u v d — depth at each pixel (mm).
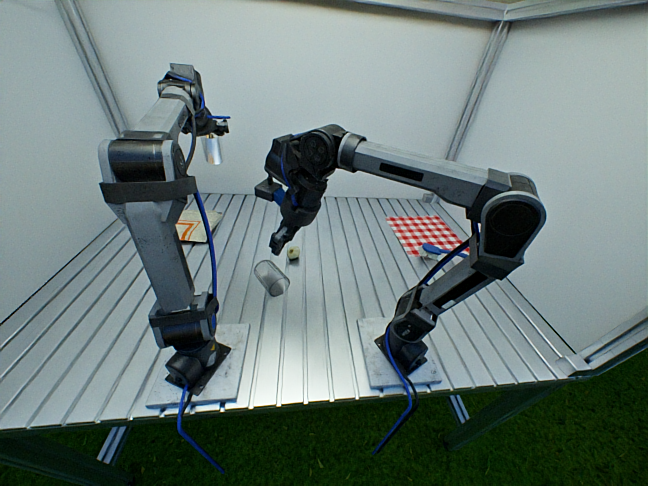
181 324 407
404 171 324
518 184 285
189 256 767
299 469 977
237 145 982
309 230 936
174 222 350
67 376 474
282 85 871
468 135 1007
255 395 476
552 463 1063
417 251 888
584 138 595
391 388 508
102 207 825
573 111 619
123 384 472
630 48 513
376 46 830
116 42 754
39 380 465
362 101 931
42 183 633
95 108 796
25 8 593
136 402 458
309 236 905
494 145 872
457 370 551
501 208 274
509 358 585
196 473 942
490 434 1128
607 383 1370
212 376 482
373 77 886
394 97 934
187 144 960
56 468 616
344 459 1013
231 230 901
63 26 687
